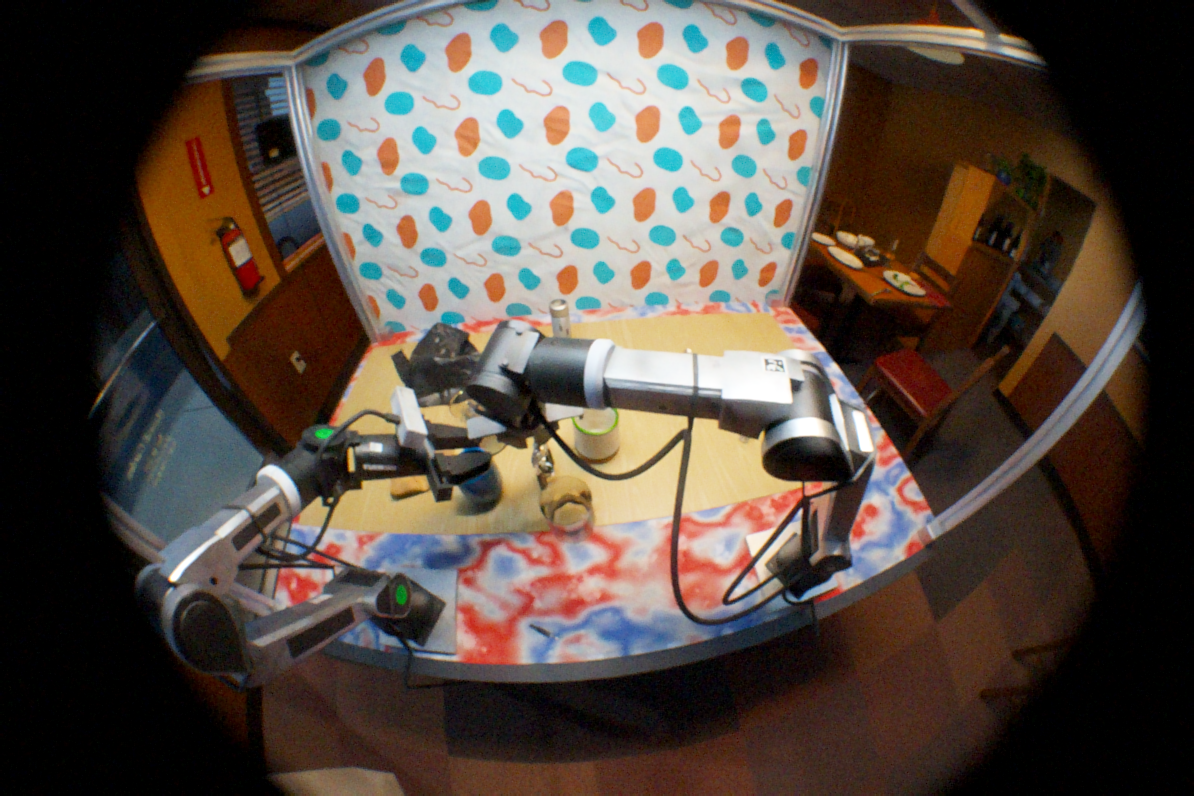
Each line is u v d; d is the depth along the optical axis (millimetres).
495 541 510
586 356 247
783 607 415
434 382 718
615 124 635
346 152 526
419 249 767
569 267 894
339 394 1694
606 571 483
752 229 872
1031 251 1976
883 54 1415
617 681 828
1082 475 769
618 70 540
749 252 927
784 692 748
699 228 858
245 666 74
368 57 379
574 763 604
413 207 683
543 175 701
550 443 657
